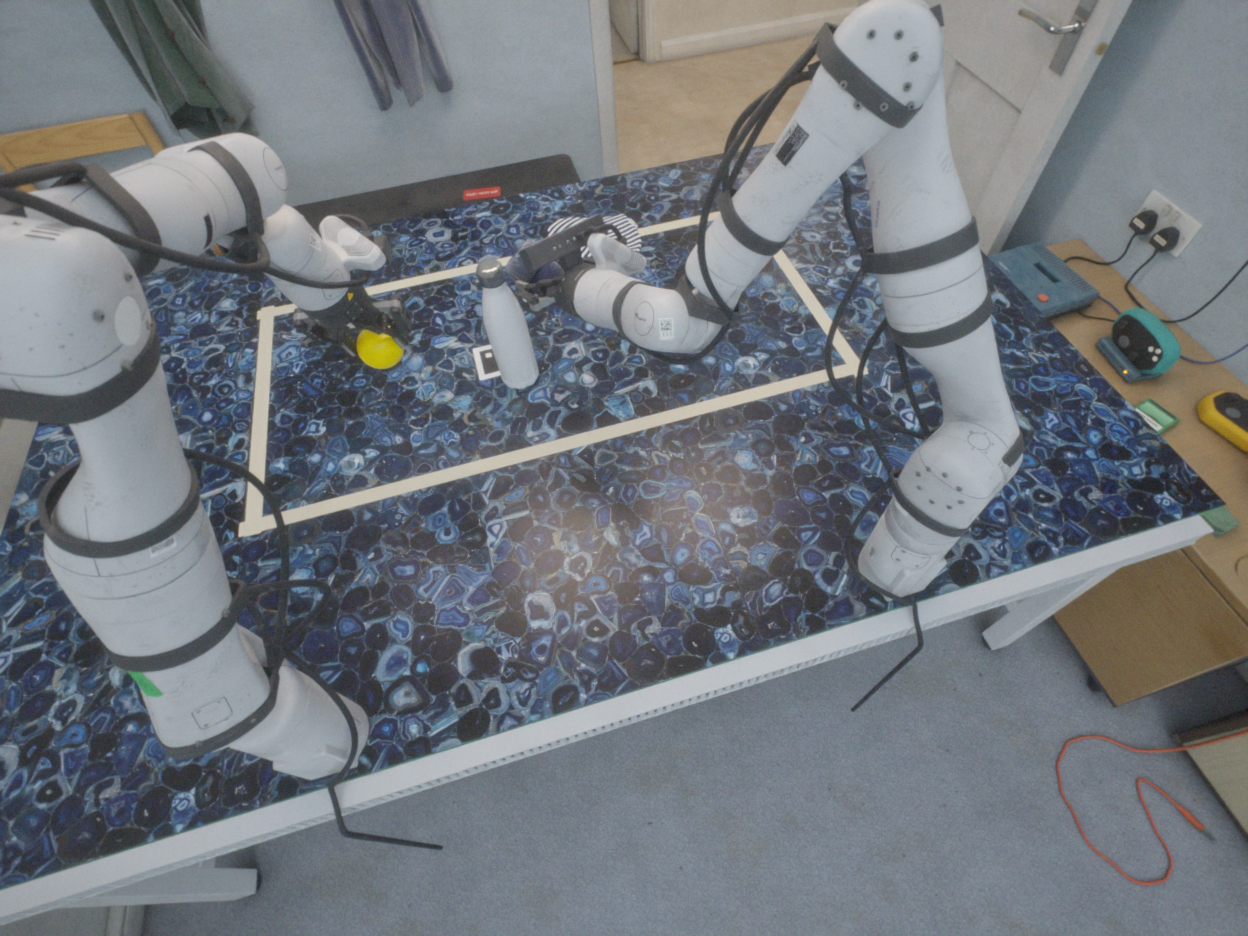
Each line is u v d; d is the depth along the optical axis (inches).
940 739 58.62
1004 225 66.26
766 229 23.55
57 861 30.25
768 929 51.13
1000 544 37.68
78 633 36.79
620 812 56.26
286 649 26.96
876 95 19.31
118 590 16.34
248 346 49.87
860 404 30.35
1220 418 49.83
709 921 51.58
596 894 52.91
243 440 44.49
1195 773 56.24
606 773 58.10
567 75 75.04
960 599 35.98
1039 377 44.87
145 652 18.39
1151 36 54.64
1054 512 38.75
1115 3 49.44
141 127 65.01
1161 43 54.02
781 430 43.12
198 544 17.61
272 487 42.11
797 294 50.76
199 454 19.51
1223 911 50.66
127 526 15.24
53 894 29.60
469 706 33.58
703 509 39.85
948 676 61.79
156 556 16.37
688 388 45.58
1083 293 57.42
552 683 34.09
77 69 61.76
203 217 18.46
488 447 43.28
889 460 41.38
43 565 39.44
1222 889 51.46
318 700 28.41
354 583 37.90
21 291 11.24
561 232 32.60
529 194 60.15
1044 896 51.66
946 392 27.41
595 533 39.18
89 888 29.68
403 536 39.60
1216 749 53.21
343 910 52.96
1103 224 63.38
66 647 36.33
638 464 41.99
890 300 24.11
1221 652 45.08
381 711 33.62
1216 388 53.20
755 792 56.74
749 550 38.11
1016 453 26.52
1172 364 51.29
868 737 58.96
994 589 36.24
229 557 39.24
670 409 44.55
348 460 43.13
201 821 30.98
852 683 61.77
